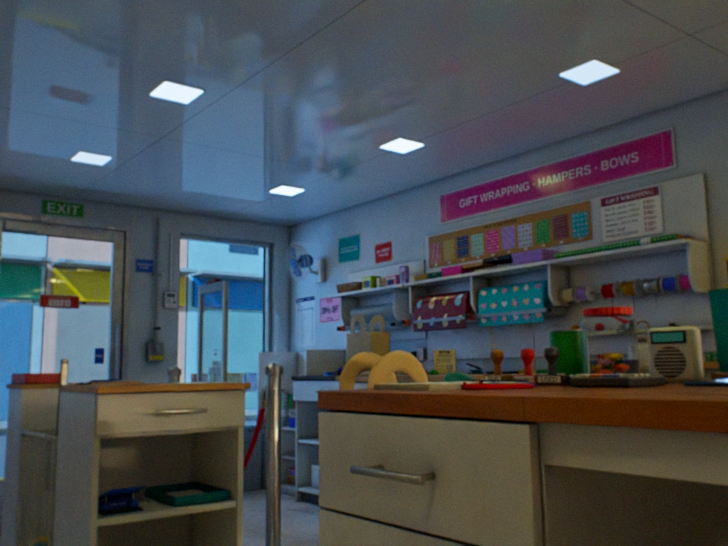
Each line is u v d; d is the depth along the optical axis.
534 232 4.265
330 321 5.918
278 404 2.427
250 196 5.428
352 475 1.102
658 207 3.644
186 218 5.937
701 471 0.697
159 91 3.377
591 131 4.030
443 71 3.201
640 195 3.729
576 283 4.010
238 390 2.178
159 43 2.892
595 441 0.793
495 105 3.622
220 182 5.017
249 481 5.693
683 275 3.466
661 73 3.255
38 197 5.243
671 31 2.848
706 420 0.677
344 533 1.107
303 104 3.573
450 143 4.221
